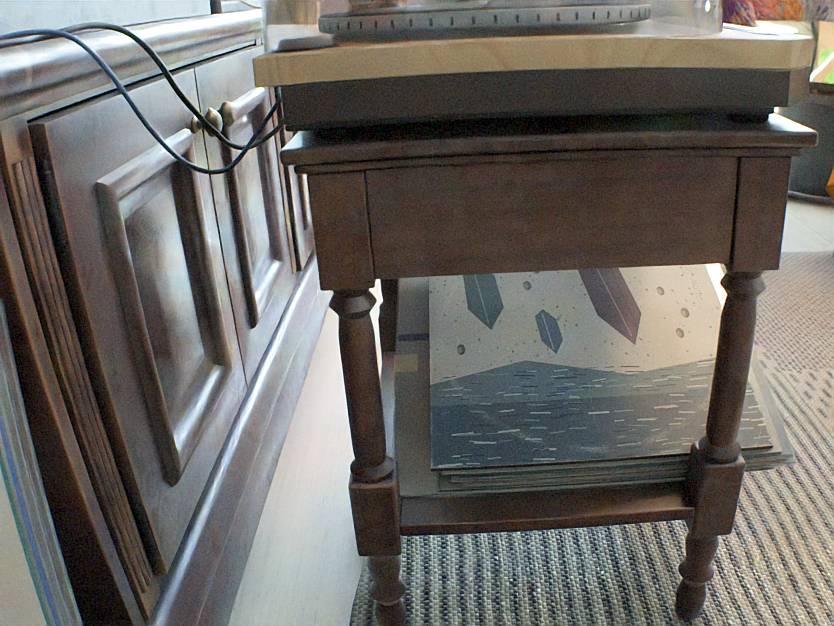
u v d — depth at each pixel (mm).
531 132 471
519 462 633
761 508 816
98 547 533
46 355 476
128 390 577
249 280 936
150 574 607
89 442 524
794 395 1034
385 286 886
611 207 495
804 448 913
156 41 602
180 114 718
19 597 454
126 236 601
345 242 506
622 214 497
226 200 871
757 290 518
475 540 814
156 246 646
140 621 584
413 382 740
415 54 443
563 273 798
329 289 522
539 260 512
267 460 928
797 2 1403
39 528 461
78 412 513
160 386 622
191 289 762
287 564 801
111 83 586
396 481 612
